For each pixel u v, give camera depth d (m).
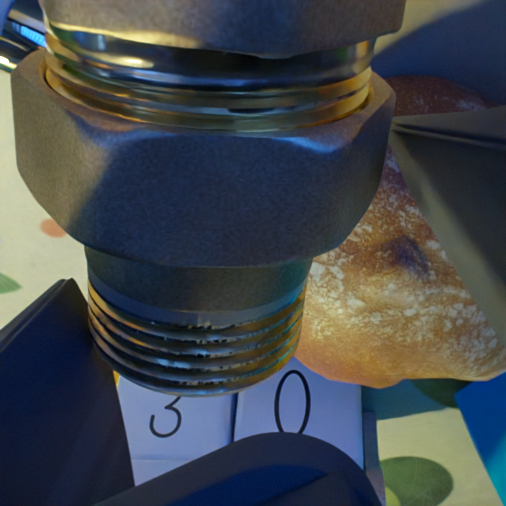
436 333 0.185
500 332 0.093
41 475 0.081
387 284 0.179
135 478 0.266
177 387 0.100
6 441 0.077
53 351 0.096
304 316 0.197
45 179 0.087
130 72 0.075
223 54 0.073
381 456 0.362
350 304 0.185
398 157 0.107
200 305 0.092
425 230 0.175
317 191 0.079
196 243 0.080
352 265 0.183
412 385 0.313
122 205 0.077
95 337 0.105
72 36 0.077
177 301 0.092
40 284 0.282
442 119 0.087
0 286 0.284
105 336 0.102
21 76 0.087
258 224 0.080
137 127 0.075
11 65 0.186
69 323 0.104
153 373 0.099
